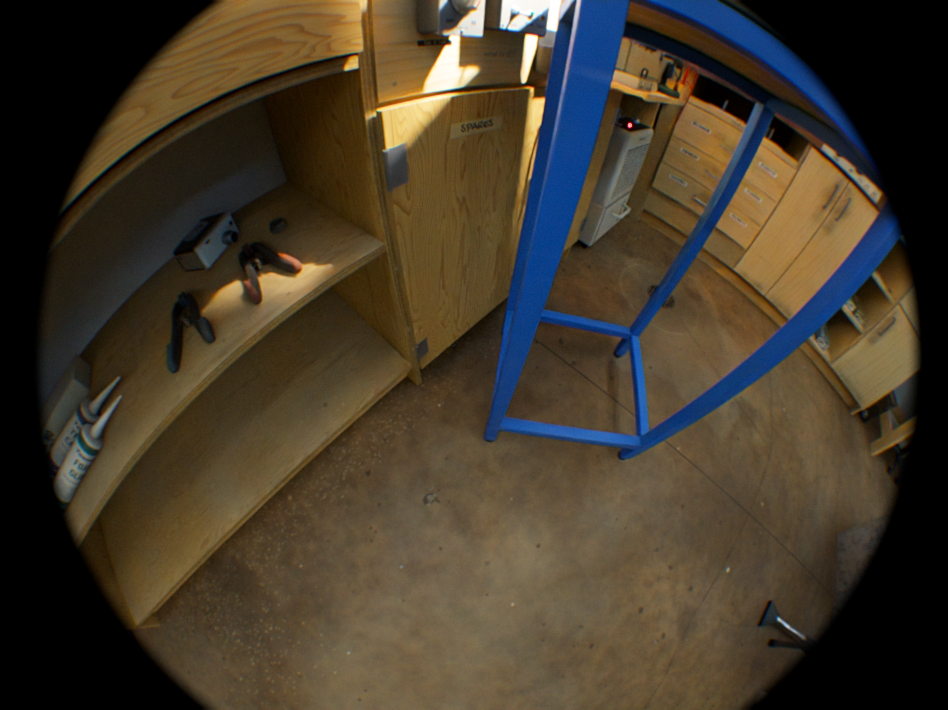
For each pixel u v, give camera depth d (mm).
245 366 735
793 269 904
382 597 569
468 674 471
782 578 521
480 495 724
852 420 852
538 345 973
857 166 108
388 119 281
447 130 355
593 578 612
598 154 759
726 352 1018
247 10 82
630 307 1095
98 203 215
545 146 460
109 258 298
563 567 630
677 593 568
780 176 718
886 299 518
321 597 545
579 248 1263
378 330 800
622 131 776
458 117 350
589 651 501
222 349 332
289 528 629
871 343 642
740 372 376
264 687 351
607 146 768
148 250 383
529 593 595
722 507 695
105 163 76
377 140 310
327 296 883
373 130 295
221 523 505
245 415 660
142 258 377
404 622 539
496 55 313
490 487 737
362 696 404
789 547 579
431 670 472
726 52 153
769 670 318
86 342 305
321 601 540
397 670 463
